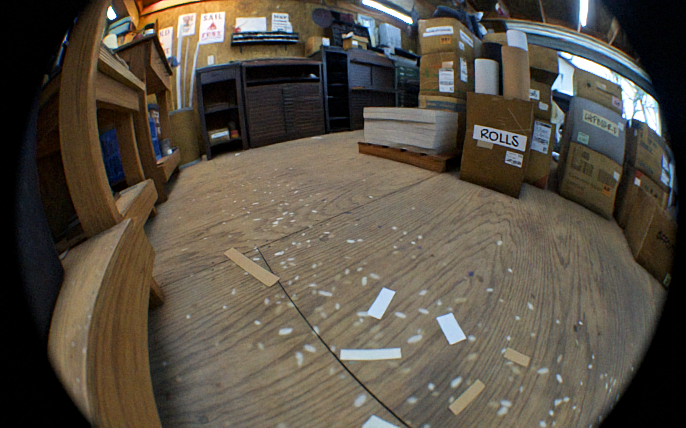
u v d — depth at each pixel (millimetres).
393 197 705
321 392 198
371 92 2562
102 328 67
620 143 270
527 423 82
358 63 2260
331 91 2416
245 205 704
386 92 2734
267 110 1810
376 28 2620
